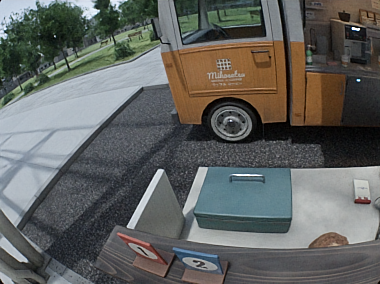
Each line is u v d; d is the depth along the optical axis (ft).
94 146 9.937
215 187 2.014
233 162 6.976
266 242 1.672
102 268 0.945
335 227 1.531
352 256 0.666
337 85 4.929
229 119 7.129
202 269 0.817
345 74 4.683
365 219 1.436
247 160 6.887
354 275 0.577
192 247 0.999
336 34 5.116
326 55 5.794
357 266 0.607
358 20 4.791
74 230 5.719
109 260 0.990
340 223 1.541
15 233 3.831
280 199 1.705
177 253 0.750
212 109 7.133
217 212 1.767
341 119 5.563
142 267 0.912
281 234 1.692
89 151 9.660
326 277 0.645
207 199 1.913
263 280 0.754
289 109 6.465
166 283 0.842
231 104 6.765
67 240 5.375
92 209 6.411
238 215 1.691
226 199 1.863
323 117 5.705
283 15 4.700
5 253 3.243
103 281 4.130
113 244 1.083
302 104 5.773
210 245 0.988
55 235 5.573
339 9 4.909
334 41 5.493
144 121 10.897
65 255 4.872
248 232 1.814
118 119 11.901
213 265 0.740
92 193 7.081
